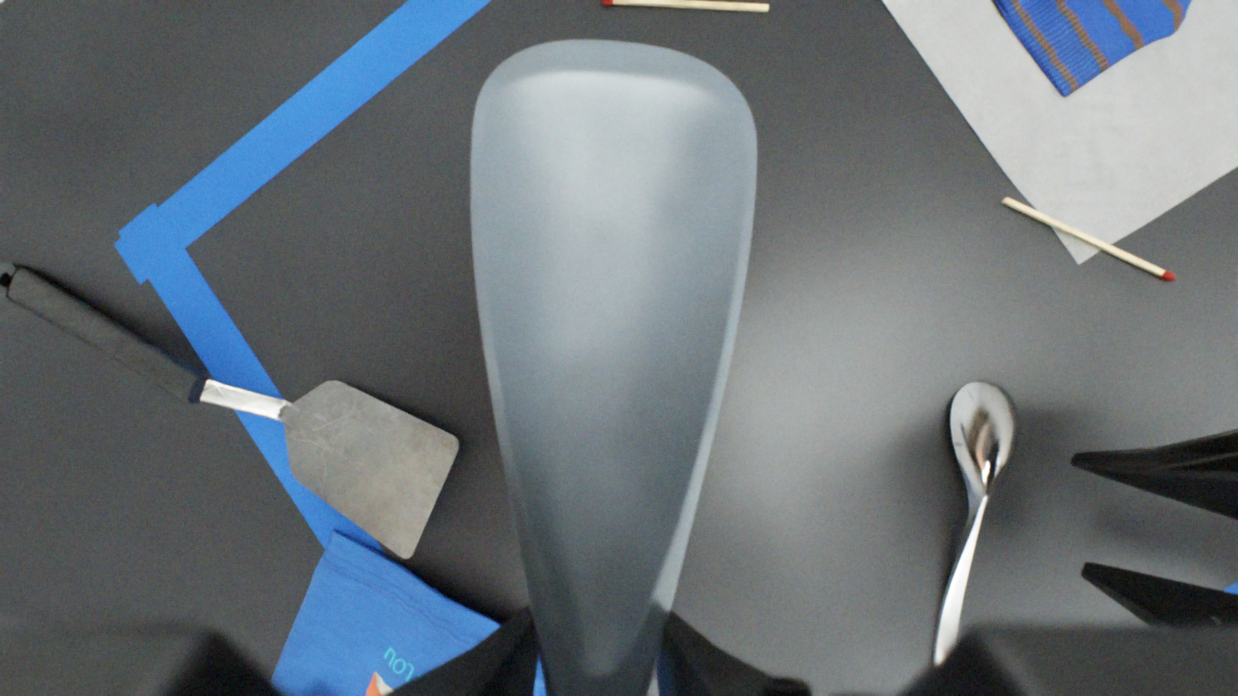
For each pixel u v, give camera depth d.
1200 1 0.284
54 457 0.371
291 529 0.352
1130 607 0.240
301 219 0.345
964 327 0.303
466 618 0.323
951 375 0.304
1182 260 0.289
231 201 0.350
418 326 0.338
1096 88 0.291
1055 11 0.289
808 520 0.315
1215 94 0.284
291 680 0.350
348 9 0.338
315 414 0.342
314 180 0.343
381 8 0.335
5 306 0.371
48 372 0.369
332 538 0.345
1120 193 0.291
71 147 0.362
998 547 0.304
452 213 0.334
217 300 0.353
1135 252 0.292
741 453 0.318
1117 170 0.291
